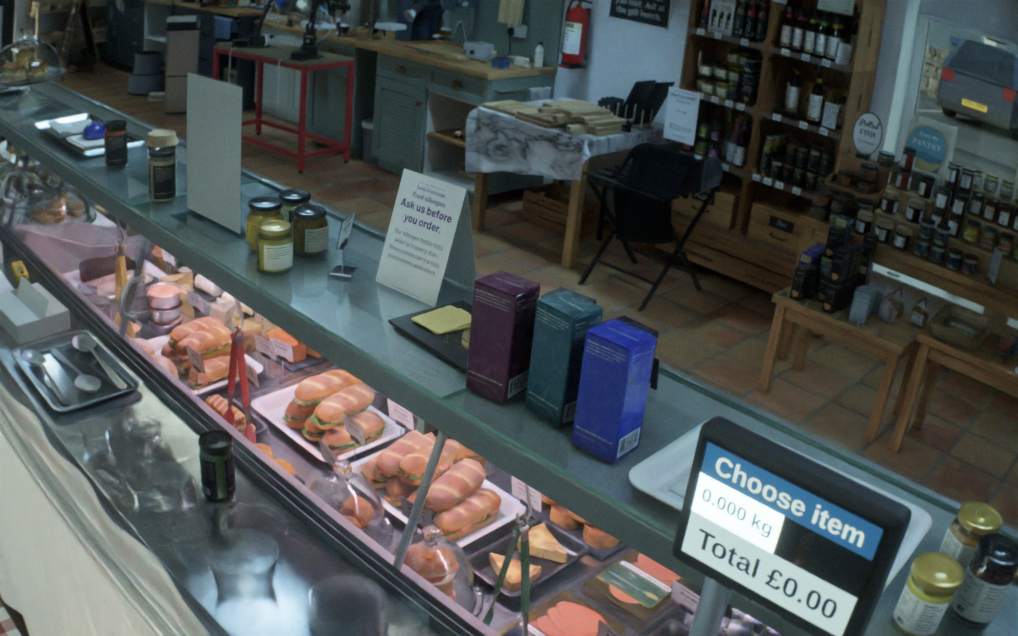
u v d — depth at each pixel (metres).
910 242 3.992
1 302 2.123
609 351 1.190
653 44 5.590
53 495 0.863
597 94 5.983
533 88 5.971
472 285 1.726
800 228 4.838
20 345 2.040
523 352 1.351
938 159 3.983
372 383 1.472
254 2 8.354
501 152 5.408
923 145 4.025
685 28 5.403
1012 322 4.445
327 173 6.564
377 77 6.484
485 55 6.191
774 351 4.073
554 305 1.268
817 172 4.731
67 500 0.861
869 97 4.640
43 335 2.090
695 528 0.940
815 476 0.835
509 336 1.312
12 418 0.976
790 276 4.928
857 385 4.319
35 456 0.918
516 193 6.526
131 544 0.832
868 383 4.350
